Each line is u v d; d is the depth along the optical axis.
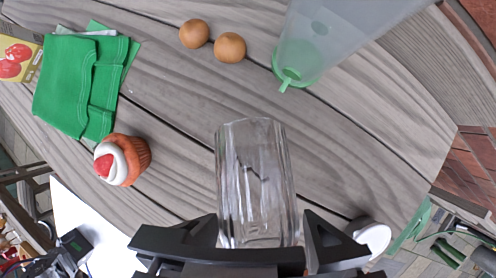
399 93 0.195
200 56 0.199
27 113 0.222
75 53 0.168
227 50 0.167
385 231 0.182
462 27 0.099
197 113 0.210
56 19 0.190
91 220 0.316
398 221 0.223
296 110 0.205
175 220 0.233
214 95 0.206
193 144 0.215
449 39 0.105
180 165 0.220
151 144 0.217
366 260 0.069
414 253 1.218
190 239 0.072
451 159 0.361
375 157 0.209
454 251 0.940
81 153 0.226
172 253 0.059
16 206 0.551
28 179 0.800
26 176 0.742
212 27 0.193
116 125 0.216
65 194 0.311
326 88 0.200
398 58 0.190
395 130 0.203
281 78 0.187
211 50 0.198
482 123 0.148
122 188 0.230
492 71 0.104
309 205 0.222
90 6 0.188
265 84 0.202
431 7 0.096
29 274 0.160
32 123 0.224
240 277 0.051
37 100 0.172
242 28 0.193
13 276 0.758
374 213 0.222
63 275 0.235
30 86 0.212
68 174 0.235
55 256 0.224
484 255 1.077
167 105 0.209
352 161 0.211
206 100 0.207
